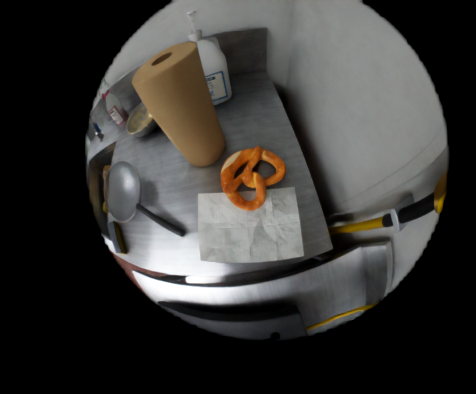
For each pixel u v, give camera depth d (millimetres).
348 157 376
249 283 266
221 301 230
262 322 158
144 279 209
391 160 227
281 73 665
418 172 156
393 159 221
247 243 306
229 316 180
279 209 344
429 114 111
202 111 255
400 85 159
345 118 353
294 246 304
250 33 427
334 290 243
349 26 204
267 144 422
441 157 94
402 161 197
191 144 292
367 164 303
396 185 215
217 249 296
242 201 332
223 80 416
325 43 319
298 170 389
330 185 505
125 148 409
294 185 371
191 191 356
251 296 244
